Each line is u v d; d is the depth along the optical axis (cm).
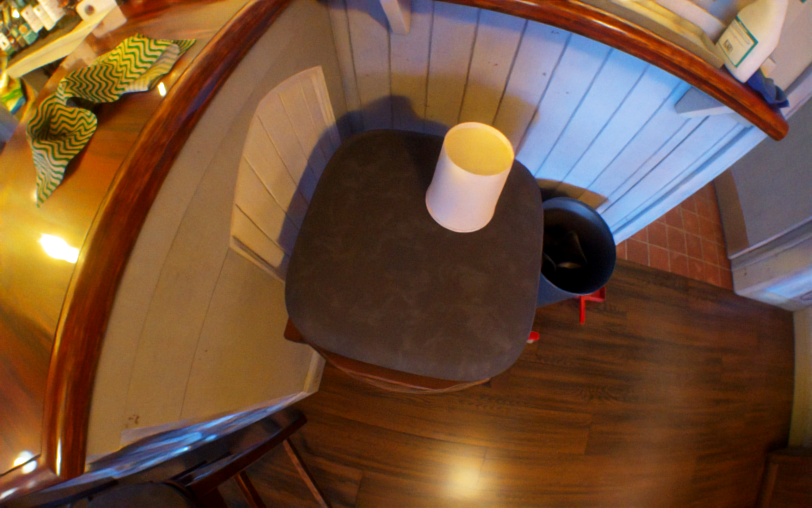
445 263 48.2
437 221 49.7
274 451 104.8
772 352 114.2
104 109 25.2
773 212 100.4
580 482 100.5
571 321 124.5
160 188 27.5
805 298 103.6
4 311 16.4
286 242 73.0
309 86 63.5
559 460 104.5
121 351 24.3
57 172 21.2
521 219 52.0
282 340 76.7
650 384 113.9
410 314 46.0
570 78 59.4
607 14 32.0
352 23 58.9
